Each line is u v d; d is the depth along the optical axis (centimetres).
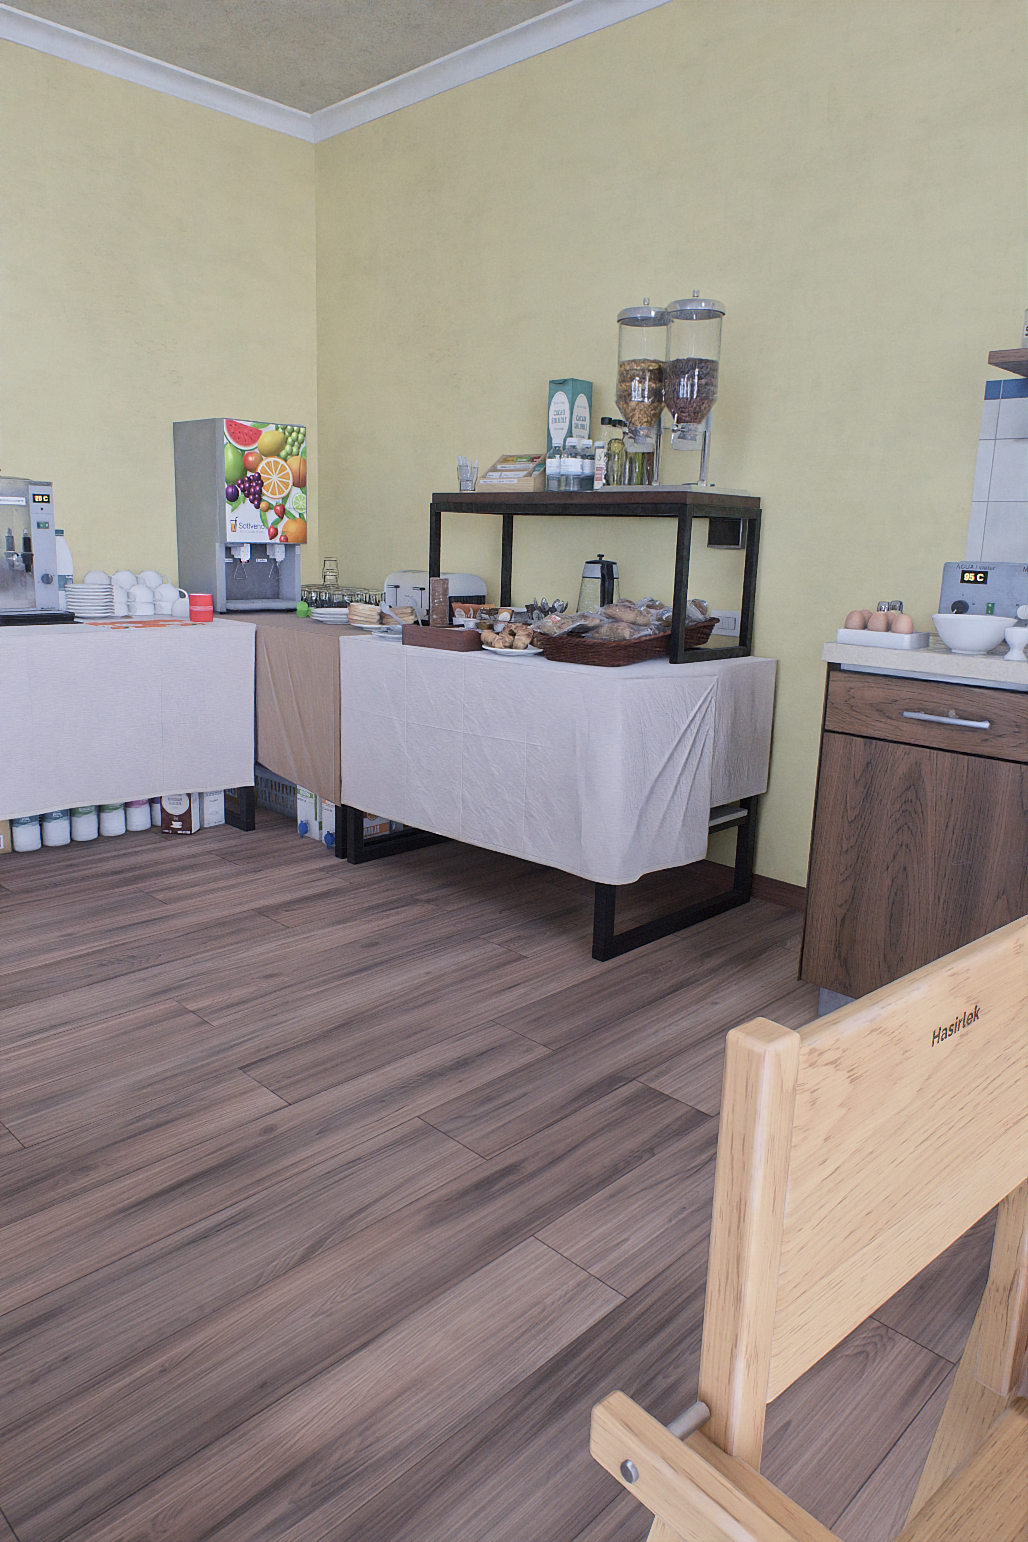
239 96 398.4
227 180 405.5
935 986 48.9
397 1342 143.2
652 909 312.9
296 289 434.4
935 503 271.8
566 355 351.2
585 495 300.6
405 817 320.3
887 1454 127.8
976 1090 54.3
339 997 247.9
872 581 286.5
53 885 317.7
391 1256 160.1
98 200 373.0
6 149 349.4
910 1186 50.9
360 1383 136.1
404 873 338.7
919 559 276.6
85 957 266.1
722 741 292.4
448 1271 157.2
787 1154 41.8
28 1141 186.7
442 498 342.9
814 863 233.8
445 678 299.2
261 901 309.5
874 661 214.7
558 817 274.9
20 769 316.4
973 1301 154.2
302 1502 119.2
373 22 340.7
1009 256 251.9
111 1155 183.4
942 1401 136.0
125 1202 170.8
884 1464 126.4
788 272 292.0
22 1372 136.1
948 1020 50.4
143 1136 189.3
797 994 257.2
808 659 303.0
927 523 273.9
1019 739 199.5
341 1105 201.5
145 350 394.0
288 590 423.1
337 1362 139.4
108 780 336.5
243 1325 145.3
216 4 331.9
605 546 350.0
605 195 331.8
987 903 207.8
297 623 372.1
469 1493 120.9
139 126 378.7
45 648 315.5
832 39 274.9
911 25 260.7
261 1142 188.6
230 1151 185.6
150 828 379.8
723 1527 37.8
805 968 238.9
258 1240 162.7
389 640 324.6
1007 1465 61.5
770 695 306.8
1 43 343.1
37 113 354.2
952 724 208.1
